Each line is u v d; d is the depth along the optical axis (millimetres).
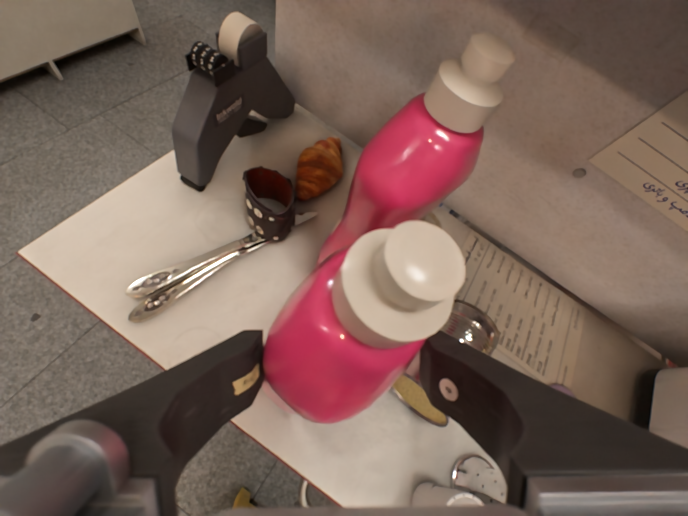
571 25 238
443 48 300
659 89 236
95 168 1287
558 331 402
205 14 1911
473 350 113
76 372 971
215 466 955
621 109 258
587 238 360
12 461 60
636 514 52
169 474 61
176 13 1848
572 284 422
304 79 421
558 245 389
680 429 317
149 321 290
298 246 363
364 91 383
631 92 247
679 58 219
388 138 165
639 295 376
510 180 362
